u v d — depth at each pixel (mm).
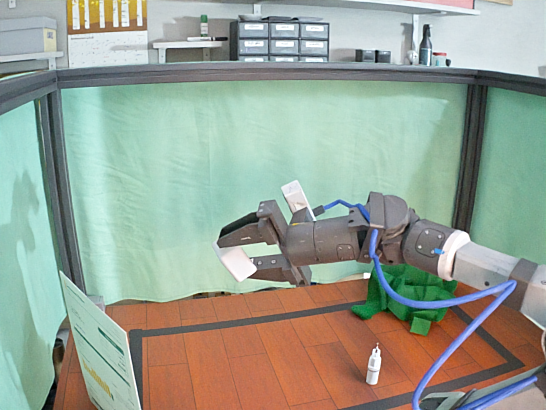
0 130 649
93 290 1065
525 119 1006
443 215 1255
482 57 1871
